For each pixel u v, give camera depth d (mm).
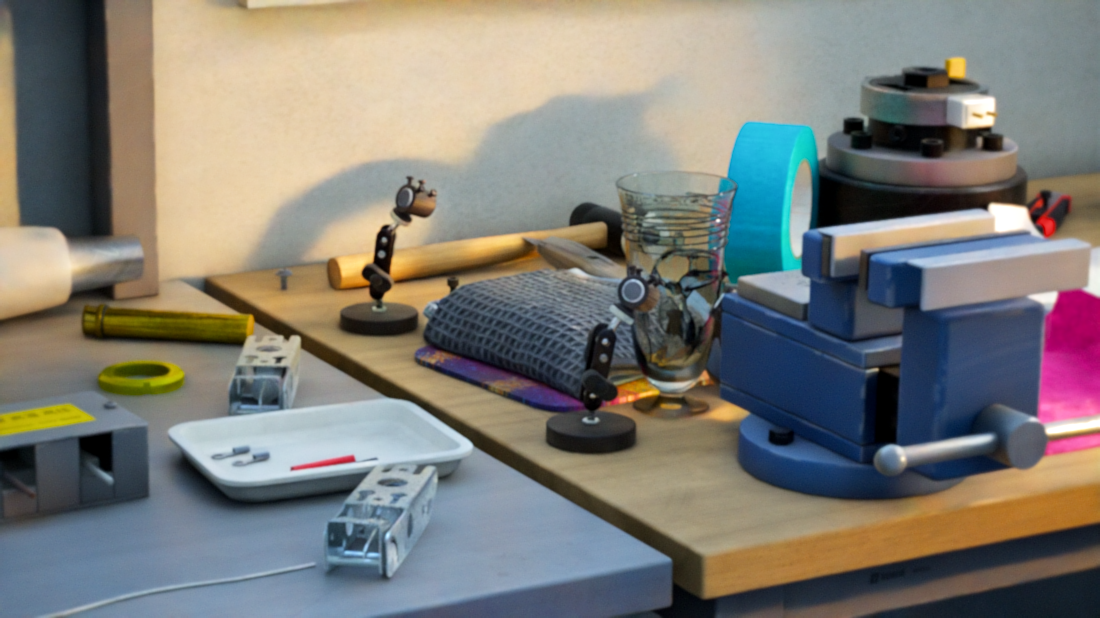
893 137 2213
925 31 2545
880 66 2528
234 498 1675
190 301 2149
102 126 2122
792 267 2179
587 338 1803
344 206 2284
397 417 1817
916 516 1675
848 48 2505
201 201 2218
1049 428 1631
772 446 1729
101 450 1704
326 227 2280
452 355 1991
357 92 2266
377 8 2258
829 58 2497
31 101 2127
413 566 1572
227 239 2237
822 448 1726
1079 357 1987
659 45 2403
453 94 2311
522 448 1791
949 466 1632
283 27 2220
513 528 1638
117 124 2114
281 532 1625
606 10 2368
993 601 2748
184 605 1507
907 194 2185
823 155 2518
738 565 1614
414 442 1787
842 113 2518
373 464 1690
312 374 1954
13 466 1674
